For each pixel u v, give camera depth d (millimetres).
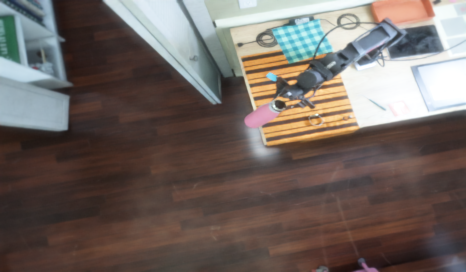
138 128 2253
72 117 2264
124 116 2269
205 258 2089
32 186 2170
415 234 2128
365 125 1362
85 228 2119
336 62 895
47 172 2188
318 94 1386
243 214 2145
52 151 2217
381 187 2186
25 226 2119
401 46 1424
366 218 2146
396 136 2256
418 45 1426
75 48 2365
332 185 2186
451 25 1455
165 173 2193
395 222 2142
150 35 970
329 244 2112
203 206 2153
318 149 2234
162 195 2165
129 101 2290
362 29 1448
